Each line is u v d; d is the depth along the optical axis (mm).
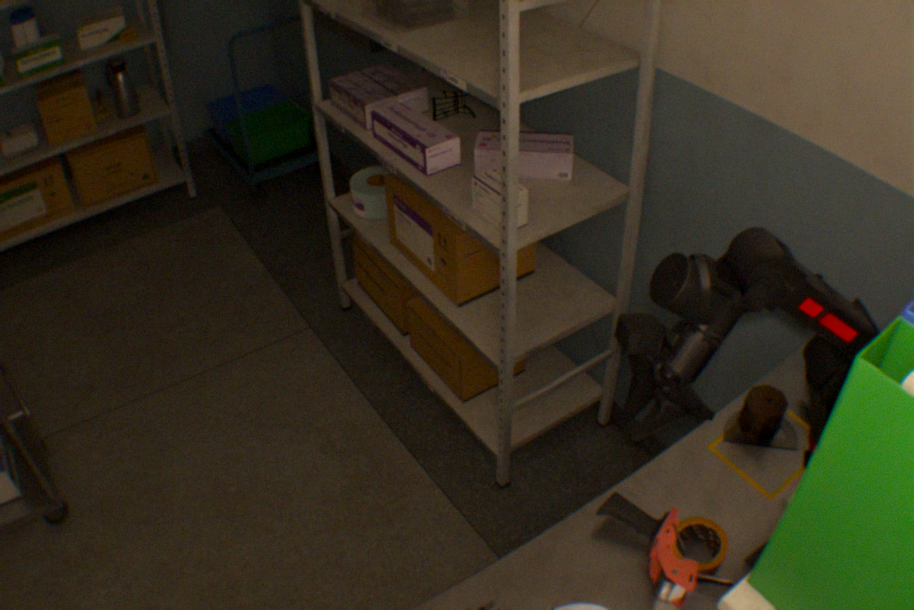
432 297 2210
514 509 2169
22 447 1844
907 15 1106
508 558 1102
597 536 1124
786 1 1337
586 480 2242
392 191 2289
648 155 1870
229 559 2032
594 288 2209
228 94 4071
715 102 1609
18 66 2923
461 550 2056
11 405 2540
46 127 3153
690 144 1726
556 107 2131
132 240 3453
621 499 1130
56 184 3310
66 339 2864
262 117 3828
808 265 1521
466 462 2332
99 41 3203
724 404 1915
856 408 470
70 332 2900
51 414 2510
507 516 2149
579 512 1167
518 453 2351
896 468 445
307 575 1993
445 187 1983
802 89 1385
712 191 1715
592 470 2273
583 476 2256
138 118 3380
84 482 2253
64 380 2663
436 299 2202
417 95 2312
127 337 2873
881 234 1320
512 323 1857
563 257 2368
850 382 470
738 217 1668
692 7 1563
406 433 2444
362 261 2748
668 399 795
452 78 1656
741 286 793
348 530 2127
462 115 2333
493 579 1071
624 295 2093
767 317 1682
